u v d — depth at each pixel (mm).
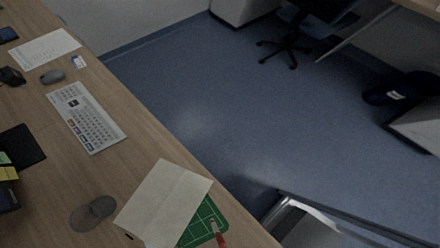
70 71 641
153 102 1406
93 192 479
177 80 1479
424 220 1040
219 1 1491
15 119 573
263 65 1508
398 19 1147
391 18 1168
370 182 1129
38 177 499
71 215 376
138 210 458
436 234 1012
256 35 1642
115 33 1365
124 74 1521
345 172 1157
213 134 1287
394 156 1185
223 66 1518
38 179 497
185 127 1315
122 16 1263
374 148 1210
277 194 1120
